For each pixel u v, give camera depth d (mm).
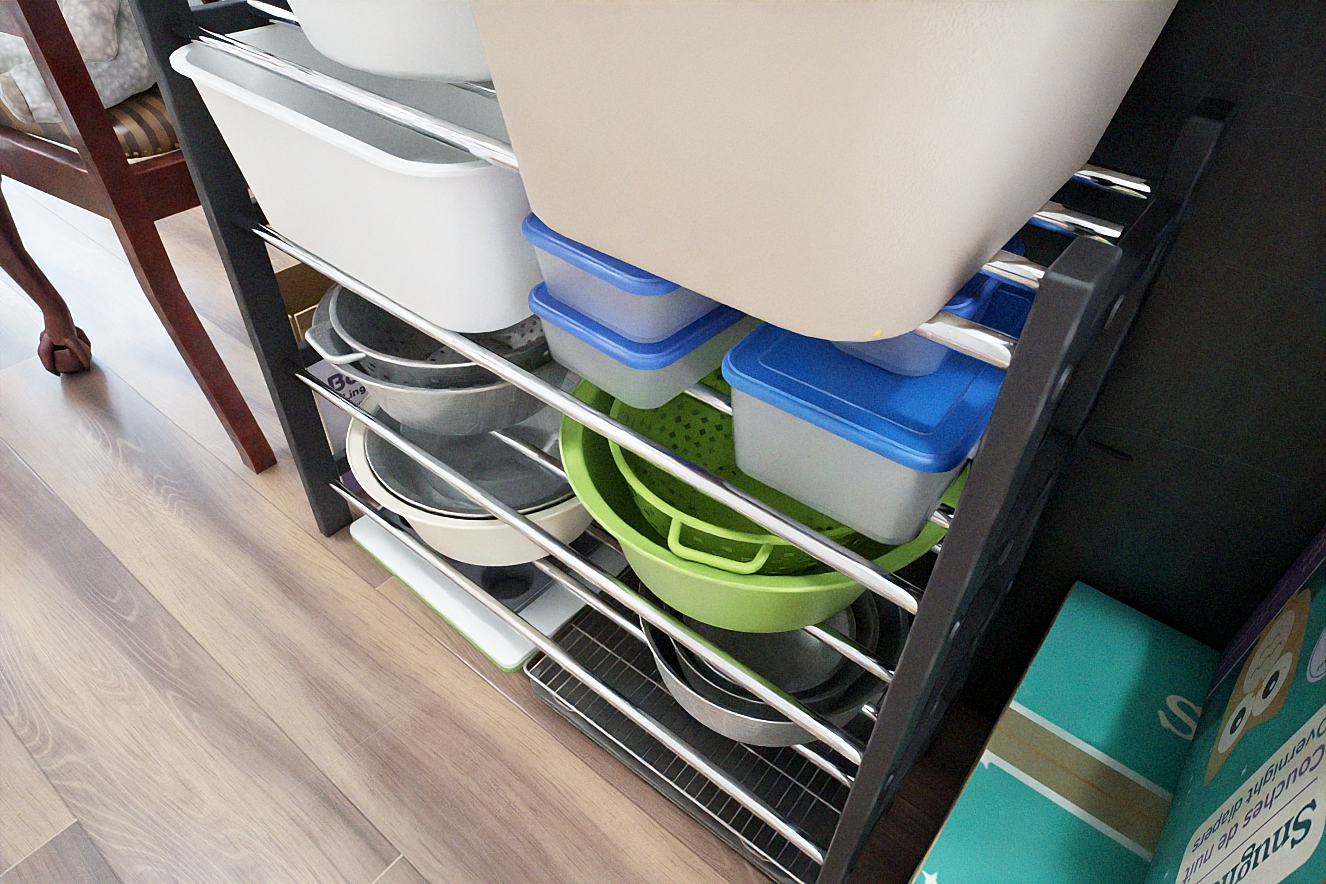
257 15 769
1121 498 722
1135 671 711
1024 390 362
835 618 848
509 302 675
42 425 1313
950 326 388
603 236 411
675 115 333
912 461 458
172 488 1217
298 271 1101
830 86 282
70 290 1613
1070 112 380
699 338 593
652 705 961
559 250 564
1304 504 628
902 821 878
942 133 284
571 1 330
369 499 1211
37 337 1492
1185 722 676
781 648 879
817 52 278
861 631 826
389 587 1091
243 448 1211
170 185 1017
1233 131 539
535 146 400
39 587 1075
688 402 800
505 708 964
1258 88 520
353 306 893
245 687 975
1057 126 372
